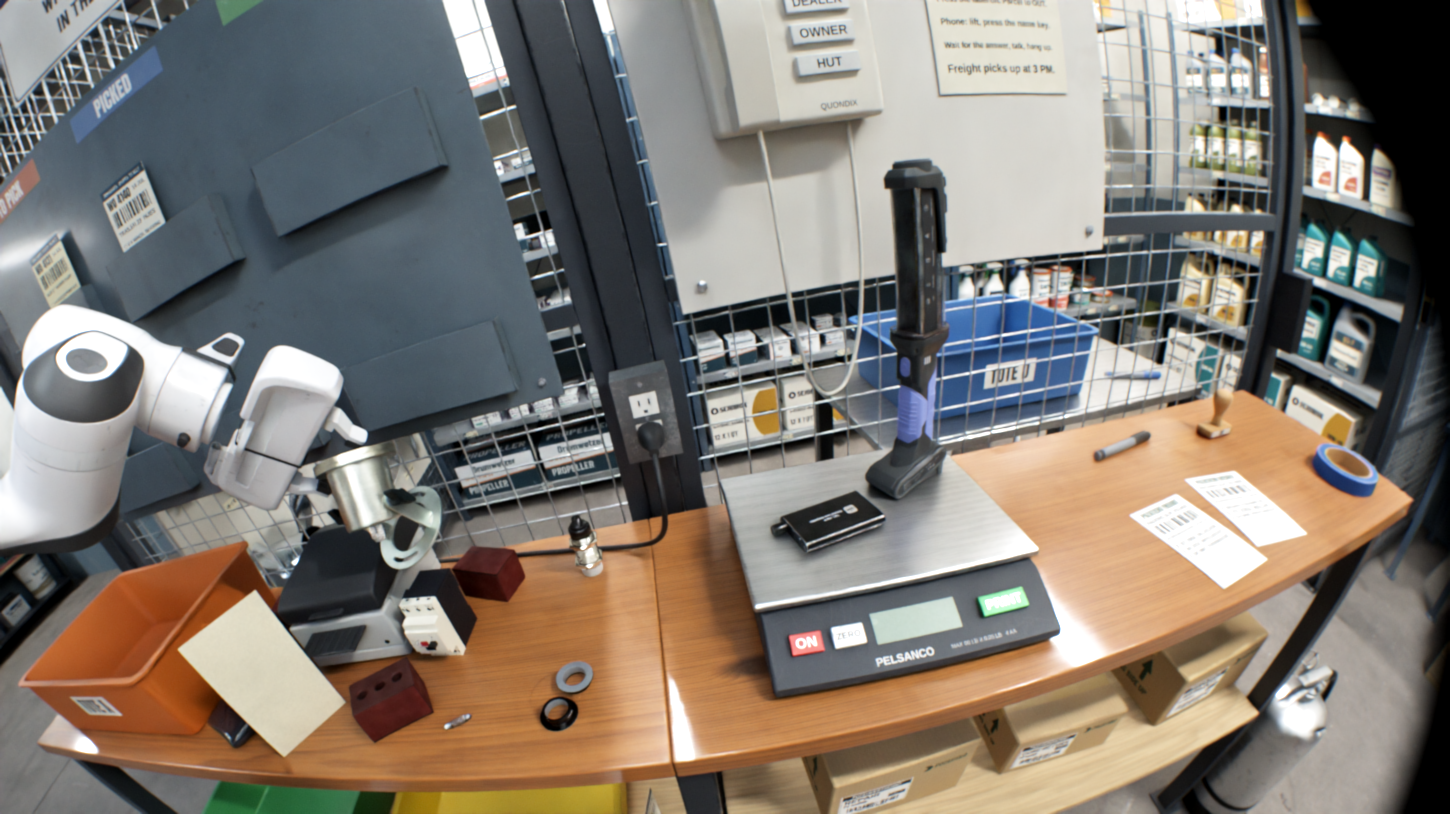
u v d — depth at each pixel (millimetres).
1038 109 402
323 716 546
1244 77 776
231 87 451
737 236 536
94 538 335
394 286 594
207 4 389
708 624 531
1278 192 354
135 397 317
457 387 640
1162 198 1732
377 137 476
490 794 911
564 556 706
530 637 588
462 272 583
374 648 602
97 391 278
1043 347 692
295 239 560
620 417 629
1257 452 410
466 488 2636
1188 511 403
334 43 433
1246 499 369
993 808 611
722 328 2557
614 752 432
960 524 455
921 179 357
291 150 480
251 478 475
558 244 568
